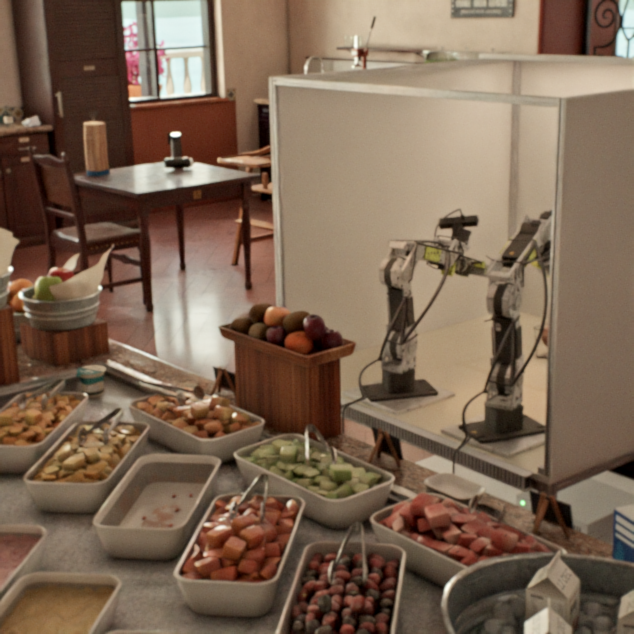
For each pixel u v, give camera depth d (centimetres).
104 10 884.9
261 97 1058.5
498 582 163.8
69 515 228.3
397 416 329.3
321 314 374.7
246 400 271.6
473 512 207.7
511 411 308.7
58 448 244.7
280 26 1056.6
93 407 285.8
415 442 319.6
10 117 865.9
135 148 983.5
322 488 220.0
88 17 877.9
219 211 1007.3
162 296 735.6
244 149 1057.8
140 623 189.5
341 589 183.4
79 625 181.2
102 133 727.3
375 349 389.6
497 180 414.9
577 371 284.5
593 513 353.0
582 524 347.8
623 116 274.9
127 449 242.0
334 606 178.4
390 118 376.1
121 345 330.4
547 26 847.6
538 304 422.4
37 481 228.8
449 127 394.0
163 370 308.0
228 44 1023.7
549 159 405.6
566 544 209.6
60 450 235.0
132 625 189.0
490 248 420.2
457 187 402.6
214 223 957.1
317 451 238.6
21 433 249.8
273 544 196.2
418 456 479.5
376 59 983.2
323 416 256.9
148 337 650.5
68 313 312.0
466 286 416.2
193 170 748.7
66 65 873.3
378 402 337.0
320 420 256.6
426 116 386.1
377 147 375.1
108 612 181.5
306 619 175.7
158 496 233.4
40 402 267.0
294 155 354.2
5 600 183.8
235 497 213.3
